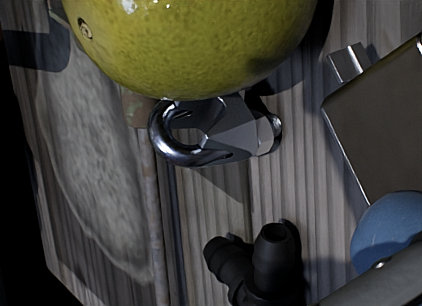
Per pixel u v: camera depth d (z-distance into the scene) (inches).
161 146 13.80
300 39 12.09
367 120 10.72
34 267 26.15
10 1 21.28
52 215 23.57
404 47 9.90
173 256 18.89
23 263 25.93
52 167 22.52
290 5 11.47
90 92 19.44
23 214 25.40
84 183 21.29
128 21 11.13
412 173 10.40
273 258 14.62
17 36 21.62
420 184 10.36
